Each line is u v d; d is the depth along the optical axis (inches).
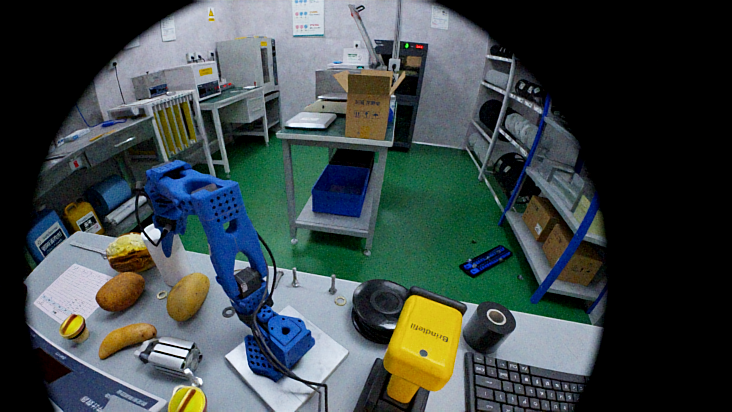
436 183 102.35
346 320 18.28
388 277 63.20
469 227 79.11
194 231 78.84
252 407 14.02
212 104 87.37
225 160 102.78
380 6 102.31
